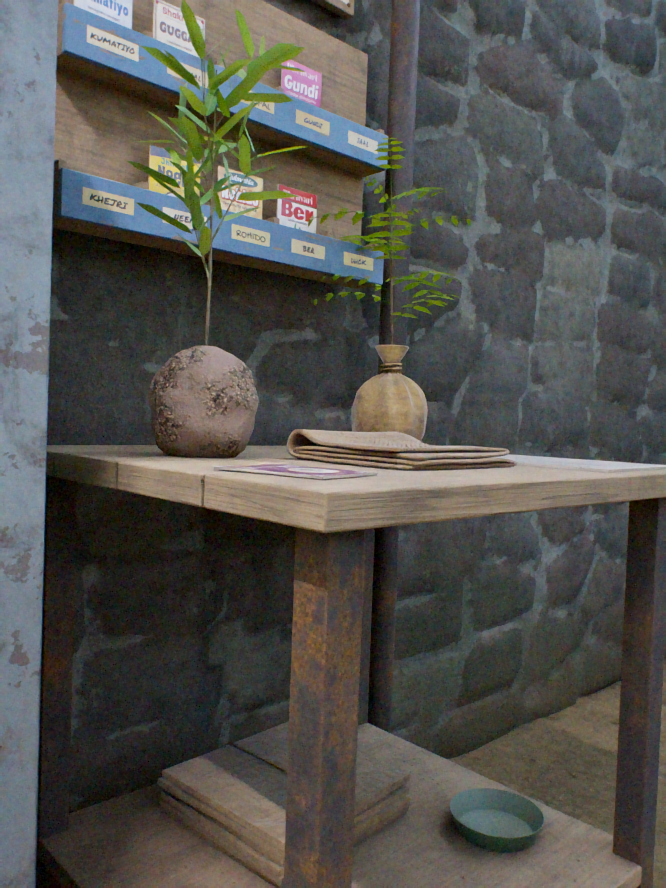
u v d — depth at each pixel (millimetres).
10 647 628
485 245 1763
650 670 951
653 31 2278
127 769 1182
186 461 781
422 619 1666
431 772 1193
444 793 1127
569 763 1789
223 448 843
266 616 1361
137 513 1177
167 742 1227
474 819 1052
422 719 1701
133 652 1185
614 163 2180
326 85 1329
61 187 954
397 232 1206
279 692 1398
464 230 1728
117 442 1147
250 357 1326
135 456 828
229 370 843
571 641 2114
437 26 1611
